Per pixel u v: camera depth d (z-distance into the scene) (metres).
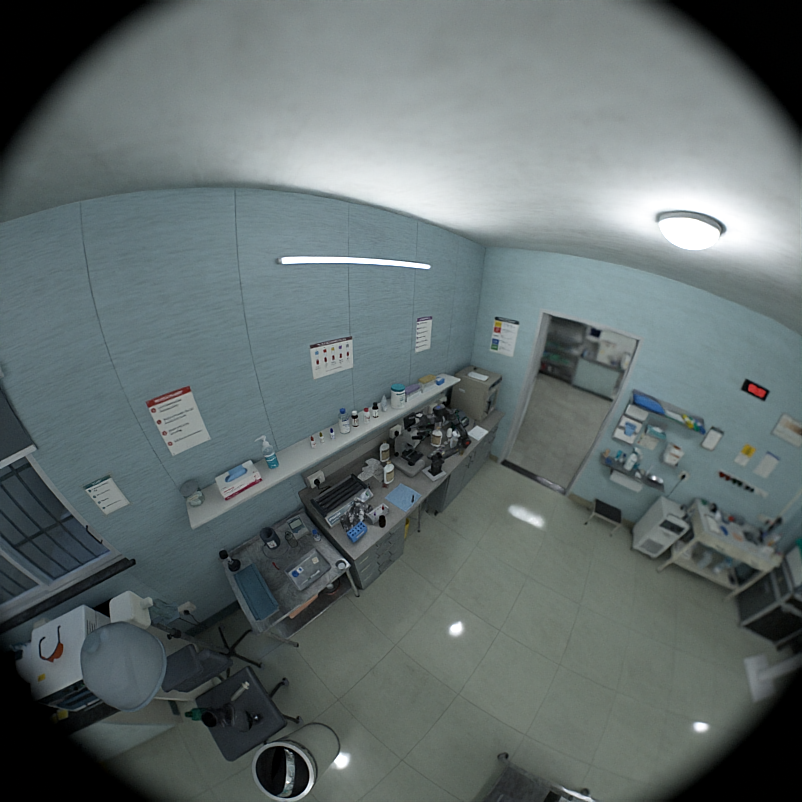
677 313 1.250
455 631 1.375
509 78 0.190
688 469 1.453
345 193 0.893
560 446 3.492
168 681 0.362
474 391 2.410
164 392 0.716
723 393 1.094
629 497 1.987
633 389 1.716
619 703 0.592
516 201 0.835
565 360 5.900
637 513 1.940
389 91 0.261
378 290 1.439
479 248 2.162
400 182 0.779
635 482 1.825
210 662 0.572
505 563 1.895
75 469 0.427
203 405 0.875
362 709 0.840
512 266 2.148
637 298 1.464
